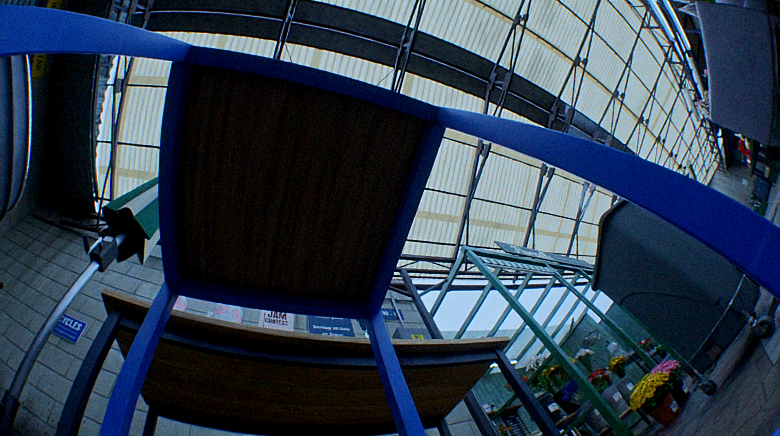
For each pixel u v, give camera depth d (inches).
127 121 79.58
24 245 40.92
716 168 248.59
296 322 89.12
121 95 72.85
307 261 24.29
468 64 120.97
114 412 8.04
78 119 62.66
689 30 77.36
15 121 7.96
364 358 28.61
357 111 20.13
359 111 20.17
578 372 54.78
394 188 23.66
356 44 105.01
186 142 17.18
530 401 28.02
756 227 2.72
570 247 171.71
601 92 142.79
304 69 16.64
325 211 22.81
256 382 27.70
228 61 14.85
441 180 131.25
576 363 171.25
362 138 21.13
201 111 16.67
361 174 22.34
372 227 24.65
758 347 10.73
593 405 46.79
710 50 22.55
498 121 13.40
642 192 6.27
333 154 21.03
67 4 35.54
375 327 24.94
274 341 25.48
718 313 18.22
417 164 22.14
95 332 44.40
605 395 57.46
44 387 19.64
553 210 161.88
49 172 63.38
